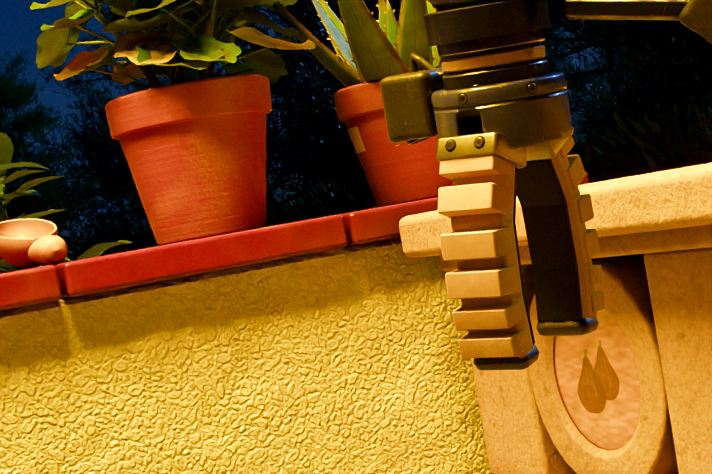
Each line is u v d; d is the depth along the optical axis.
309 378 1.157
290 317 1.155
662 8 0.522
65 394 1.080
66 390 1.081
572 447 1.066
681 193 0.836
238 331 1.137
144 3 1.209
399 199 1.273
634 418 0.999
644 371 0.971
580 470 1.061
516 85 0.541
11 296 1.050
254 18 1.254
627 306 0.977
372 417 1.177
